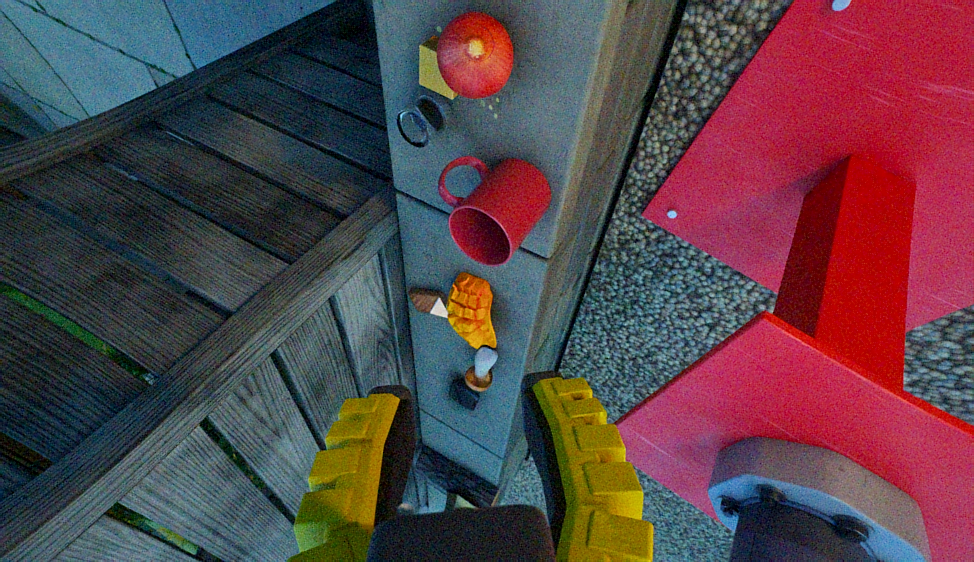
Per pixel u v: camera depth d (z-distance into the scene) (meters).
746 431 0.502
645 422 0.585
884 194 0.750
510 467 1.803
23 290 0.651
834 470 0.446
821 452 0.459
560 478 0.118
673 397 0.526
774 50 0.755
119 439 0.524
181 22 1.642
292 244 0.726
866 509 0.430
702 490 0.620
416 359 1.083
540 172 0.553
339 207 0.781
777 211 0.916
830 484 0.438
